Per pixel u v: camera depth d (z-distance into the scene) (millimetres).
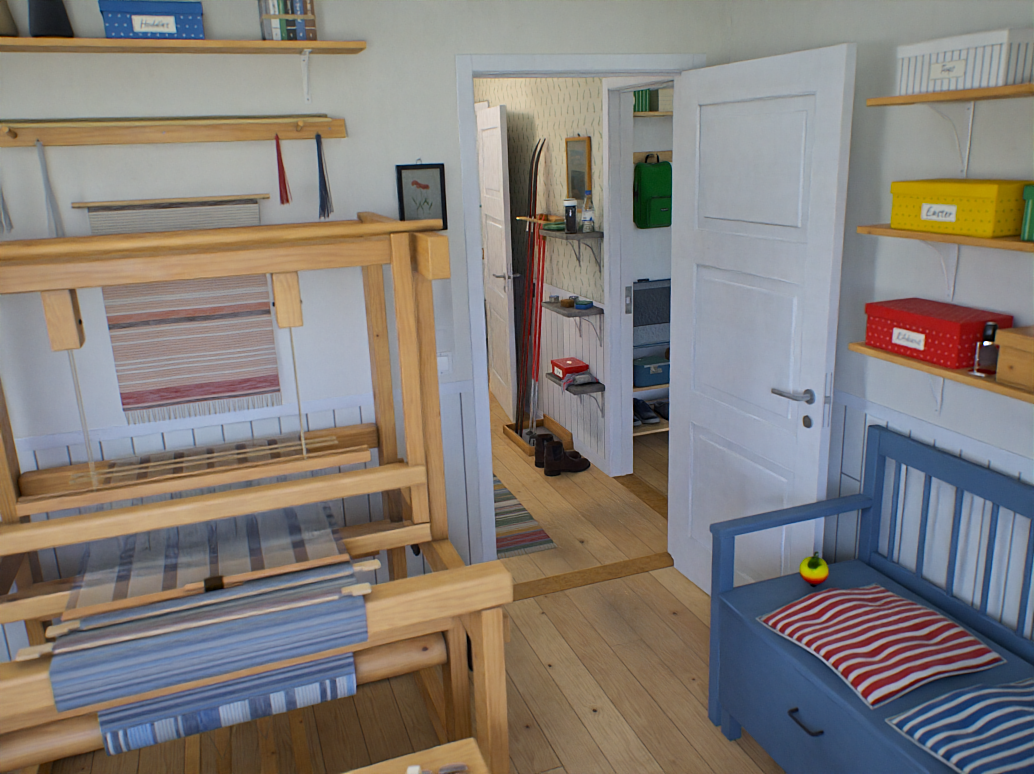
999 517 2349
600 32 3038
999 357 2042
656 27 3106
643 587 3573
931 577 2611
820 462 2744
